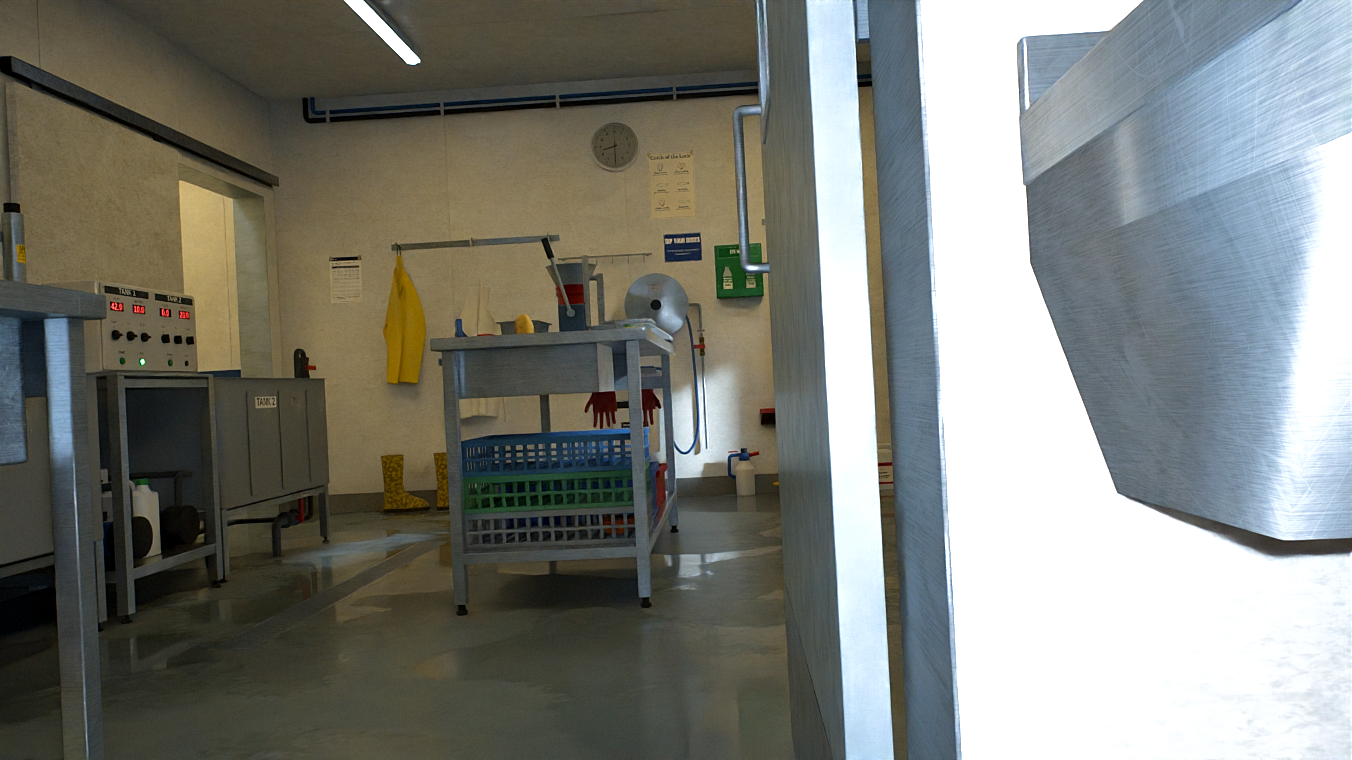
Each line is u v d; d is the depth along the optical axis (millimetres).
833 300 882
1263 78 366
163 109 5267
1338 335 364
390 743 2059
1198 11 408
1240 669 654
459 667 2612
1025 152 648
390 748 2030
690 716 2130
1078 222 564
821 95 883
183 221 6443
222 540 4076
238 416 4214
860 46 6035
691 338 6279
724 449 6364
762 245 6359
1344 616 651
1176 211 444
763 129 1739
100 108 4625
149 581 4205
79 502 1538
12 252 3899
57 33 4447
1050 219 612
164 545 3848
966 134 664
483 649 2785
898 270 783
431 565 4238
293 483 4704
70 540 1531
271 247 6440
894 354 823
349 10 5073
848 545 880
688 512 5563
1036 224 640
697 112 6384
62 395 1532
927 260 669
